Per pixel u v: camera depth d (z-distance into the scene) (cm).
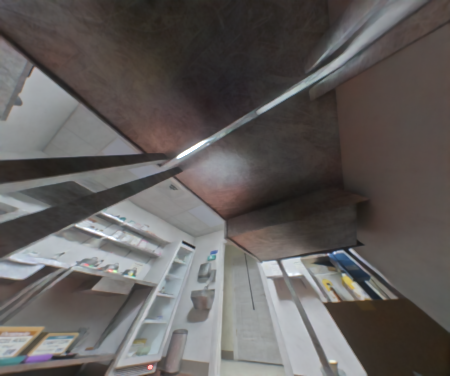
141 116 32.9
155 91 29.3
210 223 334.8
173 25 22.8
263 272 190.5
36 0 21.2
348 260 82.2
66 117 165.0
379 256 58.7
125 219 230.2
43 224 11.2
